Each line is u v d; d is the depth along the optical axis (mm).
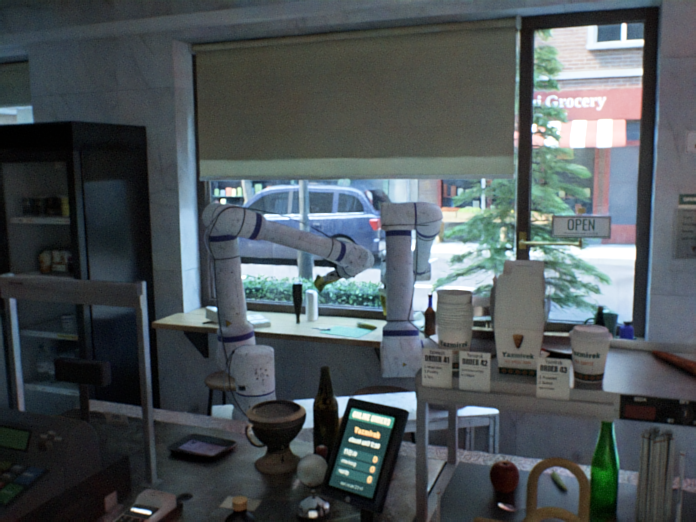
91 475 1568
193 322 3904
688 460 3256
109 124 3756
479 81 3528
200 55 4077
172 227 4106
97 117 4194
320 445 1794
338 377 3851
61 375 1645
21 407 1881
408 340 2849
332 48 3784
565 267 6040
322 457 1777
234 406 2648
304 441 2022
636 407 1274
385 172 3765
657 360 1490
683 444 3255
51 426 1526
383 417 1489
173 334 4207
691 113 3058
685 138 3080
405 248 2899
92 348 3714
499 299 1368
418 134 3673
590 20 3326
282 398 3996
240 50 3981
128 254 3951
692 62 3029
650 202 3341
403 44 3643
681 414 1239
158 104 4028
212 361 4133
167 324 3884
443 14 3384
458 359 1431
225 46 3964
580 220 3338
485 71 3511
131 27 3925
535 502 1066
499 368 1410
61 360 1643
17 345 1862
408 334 2851
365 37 3690
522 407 1337
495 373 1415
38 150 3591
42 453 1507
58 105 4287
